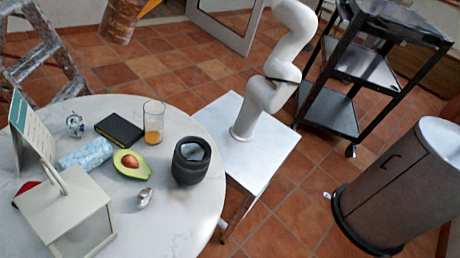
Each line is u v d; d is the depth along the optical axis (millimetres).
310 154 1961
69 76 1469
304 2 4784
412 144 1171
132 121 804
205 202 660
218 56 2754
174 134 808
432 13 3551
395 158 1250
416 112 2950
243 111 1031
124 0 551
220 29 2957
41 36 1297
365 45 2743
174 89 2135
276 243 1368
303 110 1897
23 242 500
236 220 1110
